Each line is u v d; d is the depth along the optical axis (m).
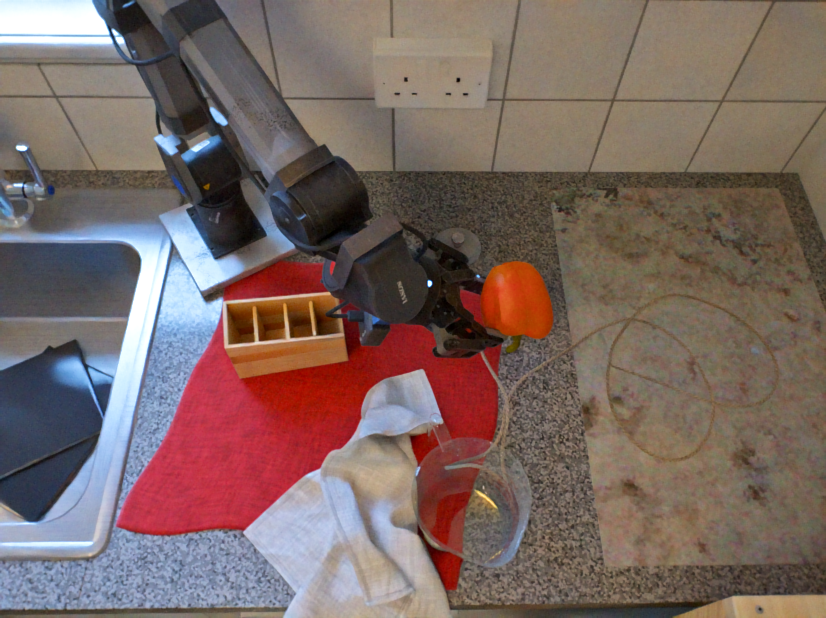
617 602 0.711
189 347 0.858
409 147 0.977
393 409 0.778
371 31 0.810
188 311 0.885
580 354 0.861
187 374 0.838
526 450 0.796
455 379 0.841
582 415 0.820
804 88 0.893
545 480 0.778
